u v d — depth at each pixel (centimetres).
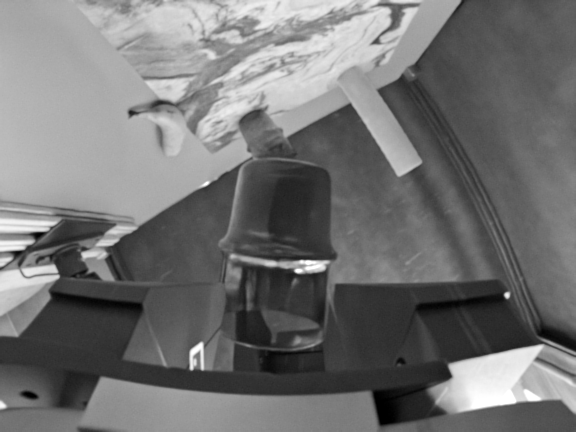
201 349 9.7
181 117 39.8
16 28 17.0
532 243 71.2
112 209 61.8
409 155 60.3
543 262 69.2
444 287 6.0
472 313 5.5
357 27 45.8
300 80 55.9
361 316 9.7
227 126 58.2
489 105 63.3
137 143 44.2
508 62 51.8
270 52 41.3
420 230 86.1
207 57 34.7
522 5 42.0
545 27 40.8
